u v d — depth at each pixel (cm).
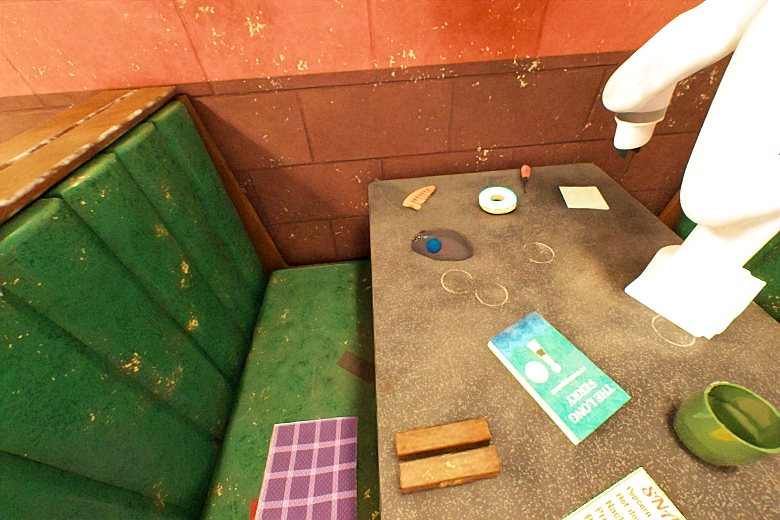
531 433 43.9
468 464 38.3
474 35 73.7
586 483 39.6
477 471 37.7
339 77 77.1
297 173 93.6
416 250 71.3
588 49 77.9
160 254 60.0
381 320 58.8
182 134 70.4
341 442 70.6
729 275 50.1
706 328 52.8
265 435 72.7
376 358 53.3
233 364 83.5
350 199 101.6
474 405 47.0
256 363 86.0
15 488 34.9
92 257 46.3
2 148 50.6
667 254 57.5
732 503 37.5
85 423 42.9
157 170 61.5
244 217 98.0
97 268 46.9
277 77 75.9
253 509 62.8
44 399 38.2
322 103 80.9
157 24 67.1
